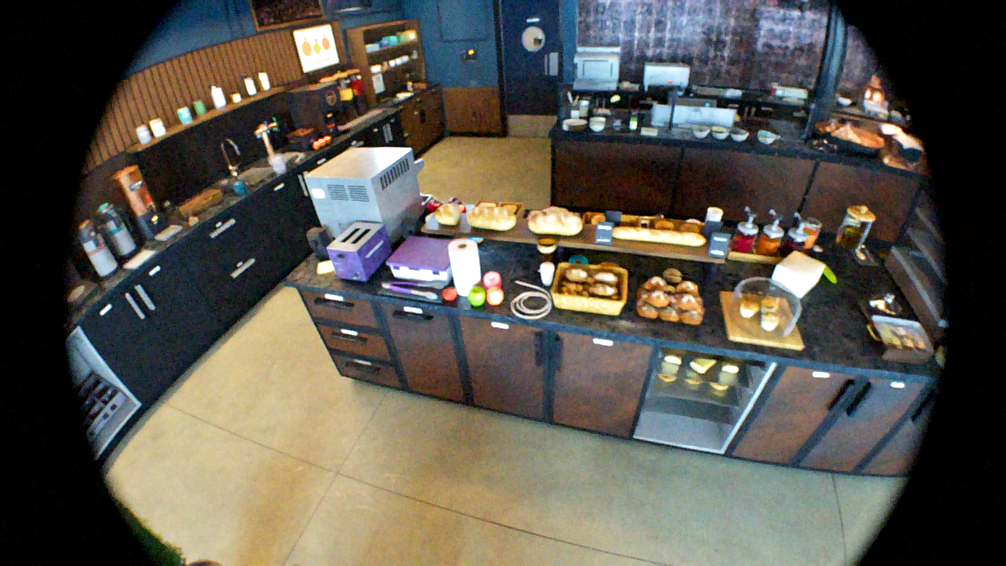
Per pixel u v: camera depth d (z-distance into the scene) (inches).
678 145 133.22
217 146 128.47
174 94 108.61
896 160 116.42
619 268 67.68
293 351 110.86
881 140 122.11
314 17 158.78
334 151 153.27
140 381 90.35
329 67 174.15
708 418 71.89
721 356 62.59
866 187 120.11
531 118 246.24
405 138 214.28
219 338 117.01
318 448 85.73
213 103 122.99
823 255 72.93
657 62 203.22
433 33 225.90
